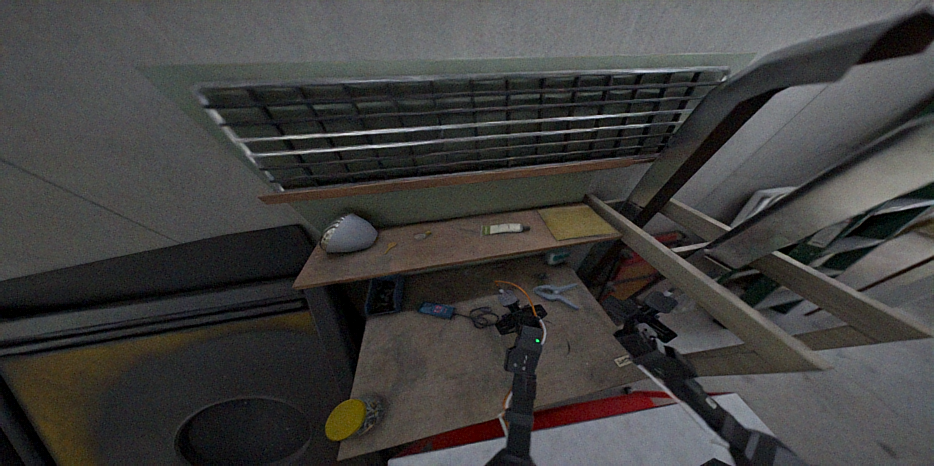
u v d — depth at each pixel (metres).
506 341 0.697
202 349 0.670
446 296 0.842
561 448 0.575
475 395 0.584
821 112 0.707
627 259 1.194
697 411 0.368
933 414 1.086
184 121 0.403
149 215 0.531
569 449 0.573
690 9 0.417
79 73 0.332
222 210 0.561
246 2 0.311
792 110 0.673
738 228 0.425
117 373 0.644
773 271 0.498
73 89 0.343
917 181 0.253
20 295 0.618
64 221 0.500
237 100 0.354
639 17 0.411
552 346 0.681
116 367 0.642
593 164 0.532
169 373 0.665
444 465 0.555
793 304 1.446
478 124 0.429
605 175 0.737
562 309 0.785
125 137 0.403
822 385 1.193
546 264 0.967
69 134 0.384
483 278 0.911
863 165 0.280
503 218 0.681
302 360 0.719
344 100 0.361
